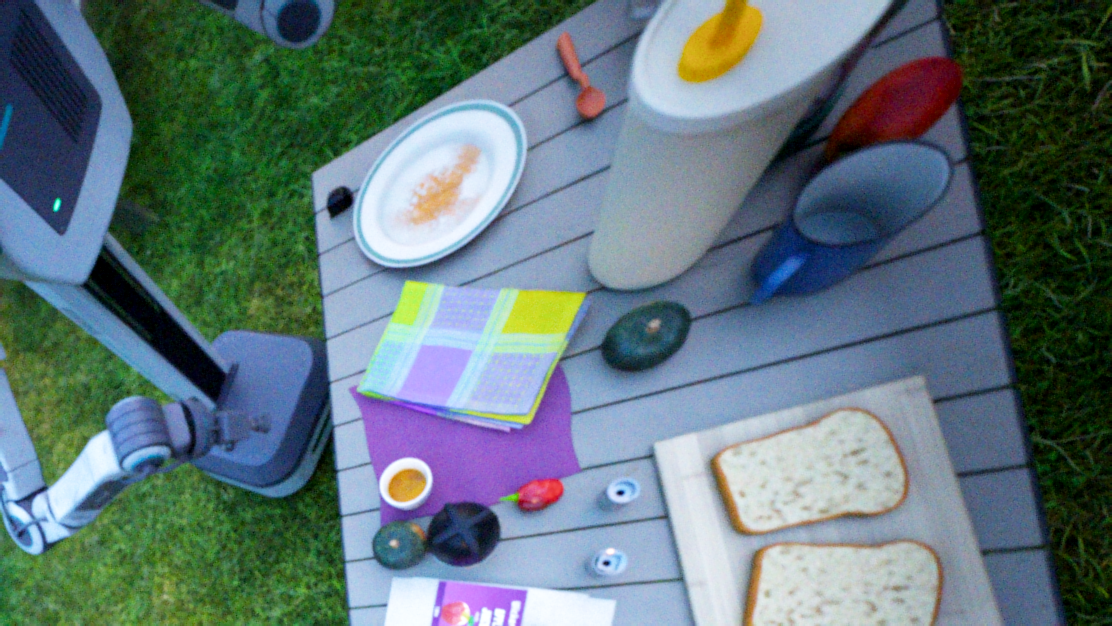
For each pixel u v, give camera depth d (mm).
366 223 701
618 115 560
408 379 665
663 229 454
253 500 1569
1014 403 410
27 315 2230
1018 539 406
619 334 520
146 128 1874
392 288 694
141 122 1883
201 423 518
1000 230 800
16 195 563
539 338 578
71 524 666
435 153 664
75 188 604
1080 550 755
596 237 521
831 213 467
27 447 690
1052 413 767
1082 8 773
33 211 585
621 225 473
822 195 451
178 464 529
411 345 665
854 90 463
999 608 410
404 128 691
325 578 1429
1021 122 793
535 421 594
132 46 1924
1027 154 793
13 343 2306
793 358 482
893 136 418
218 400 1334
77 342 2044
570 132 584
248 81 1607
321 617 1420
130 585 1842
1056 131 782
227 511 1611
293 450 1272
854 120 428
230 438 534
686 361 522
